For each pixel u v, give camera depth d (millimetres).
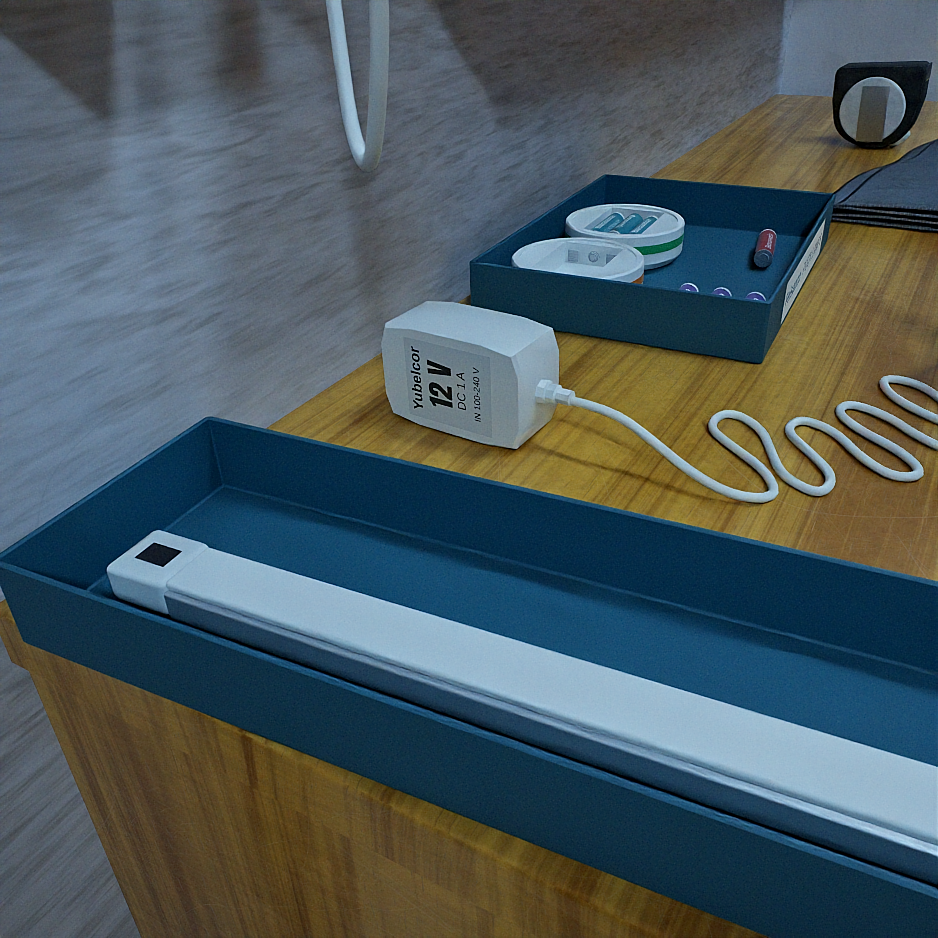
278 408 360
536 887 183
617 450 329
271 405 356
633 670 228
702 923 171
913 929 150
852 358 393
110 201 267
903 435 332
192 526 291
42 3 234
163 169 281
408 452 333
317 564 271
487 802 187
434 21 393
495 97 456
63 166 250
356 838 213
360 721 192
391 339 336
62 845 312
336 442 341
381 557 273
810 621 233
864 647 229
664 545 241
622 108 616
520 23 461
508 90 467
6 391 251
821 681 223
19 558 239
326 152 349
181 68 278
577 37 526
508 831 188
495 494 259
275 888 264
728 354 394
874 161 717
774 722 193
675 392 369
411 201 410
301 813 221
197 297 307
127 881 334
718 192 554
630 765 194
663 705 199
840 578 222
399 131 389
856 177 664
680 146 755
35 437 263
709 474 313
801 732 191
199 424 295
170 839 289
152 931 349
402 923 232
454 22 407
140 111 268
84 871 324
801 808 178
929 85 972
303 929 268
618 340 417
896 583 216
